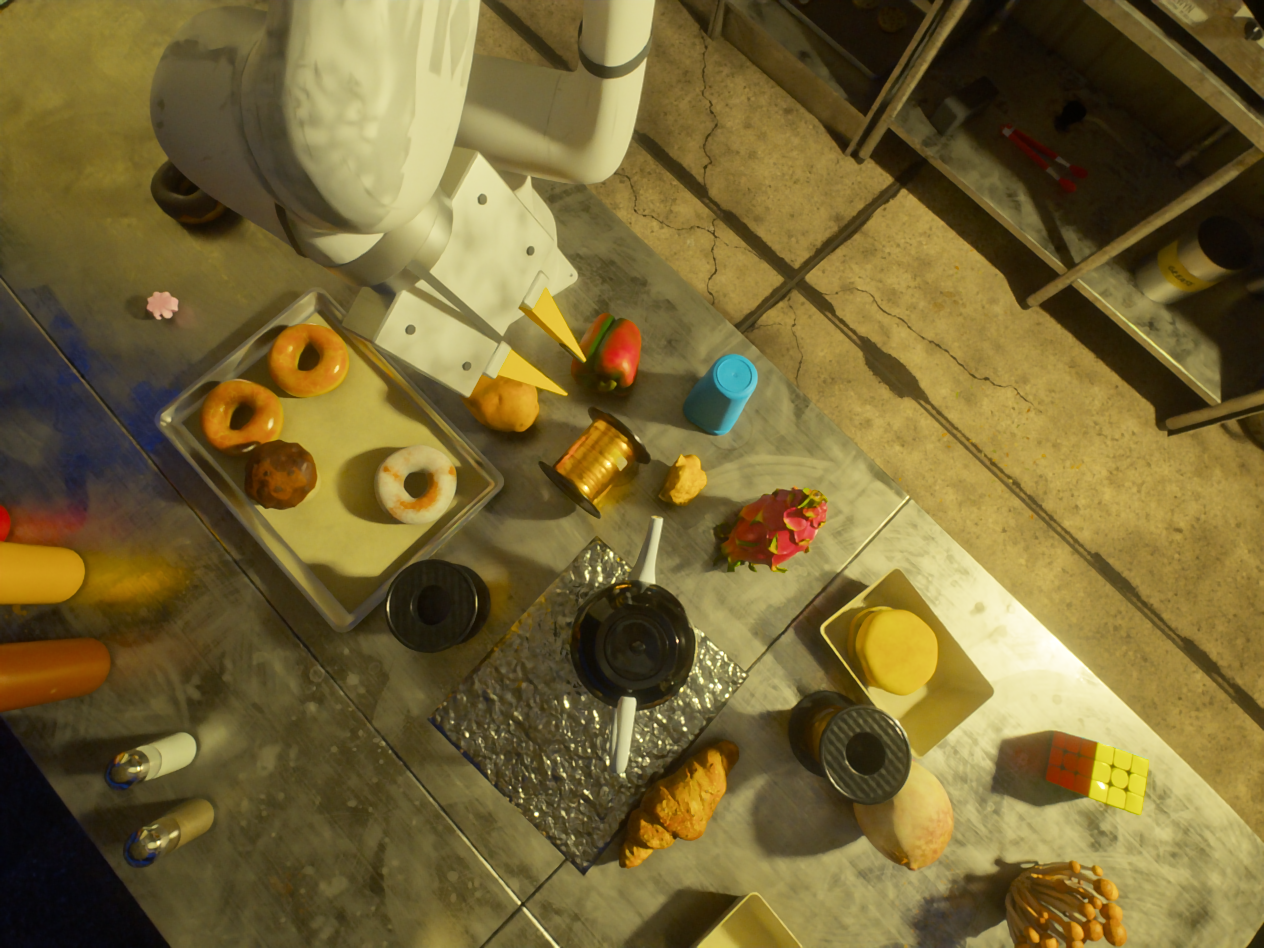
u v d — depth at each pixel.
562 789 0.608
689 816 0.564
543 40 1.899
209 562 0.643
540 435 0.683
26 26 0.774
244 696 0.616
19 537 0.641
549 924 0.583
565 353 0.704
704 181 1.812
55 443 0.663
